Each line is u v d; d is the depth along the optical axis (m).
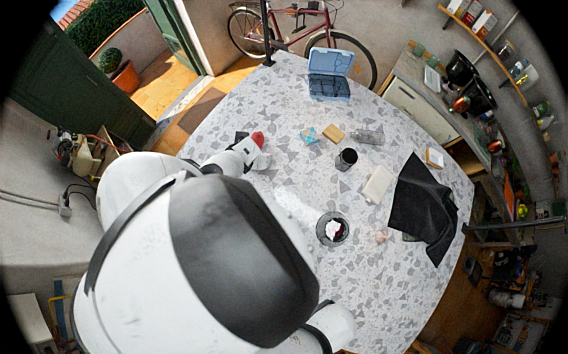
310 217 0.651
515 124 0.369
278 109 0.735
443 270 0.594
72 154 0.445
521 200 0.513
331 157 0.693
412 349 0.841
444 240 0.577
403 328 0.548
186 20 0.830
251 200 0.066
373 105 0.747
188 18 0.800
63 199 0.357
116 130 1.093
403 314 0.564
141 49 1.491
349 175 0.680
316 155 0.695
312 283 0.063
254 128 0.718
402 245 0.626
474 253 1.278
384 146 0.705
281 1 0.914
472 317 1.073
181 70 1.742
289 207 0.658
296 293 0.054
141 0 0.835
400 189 0.657
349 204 0.659
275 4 0.969
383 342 0.539
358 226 0.644
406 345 0.523
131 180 0.092
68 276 0.240
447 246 0.613
